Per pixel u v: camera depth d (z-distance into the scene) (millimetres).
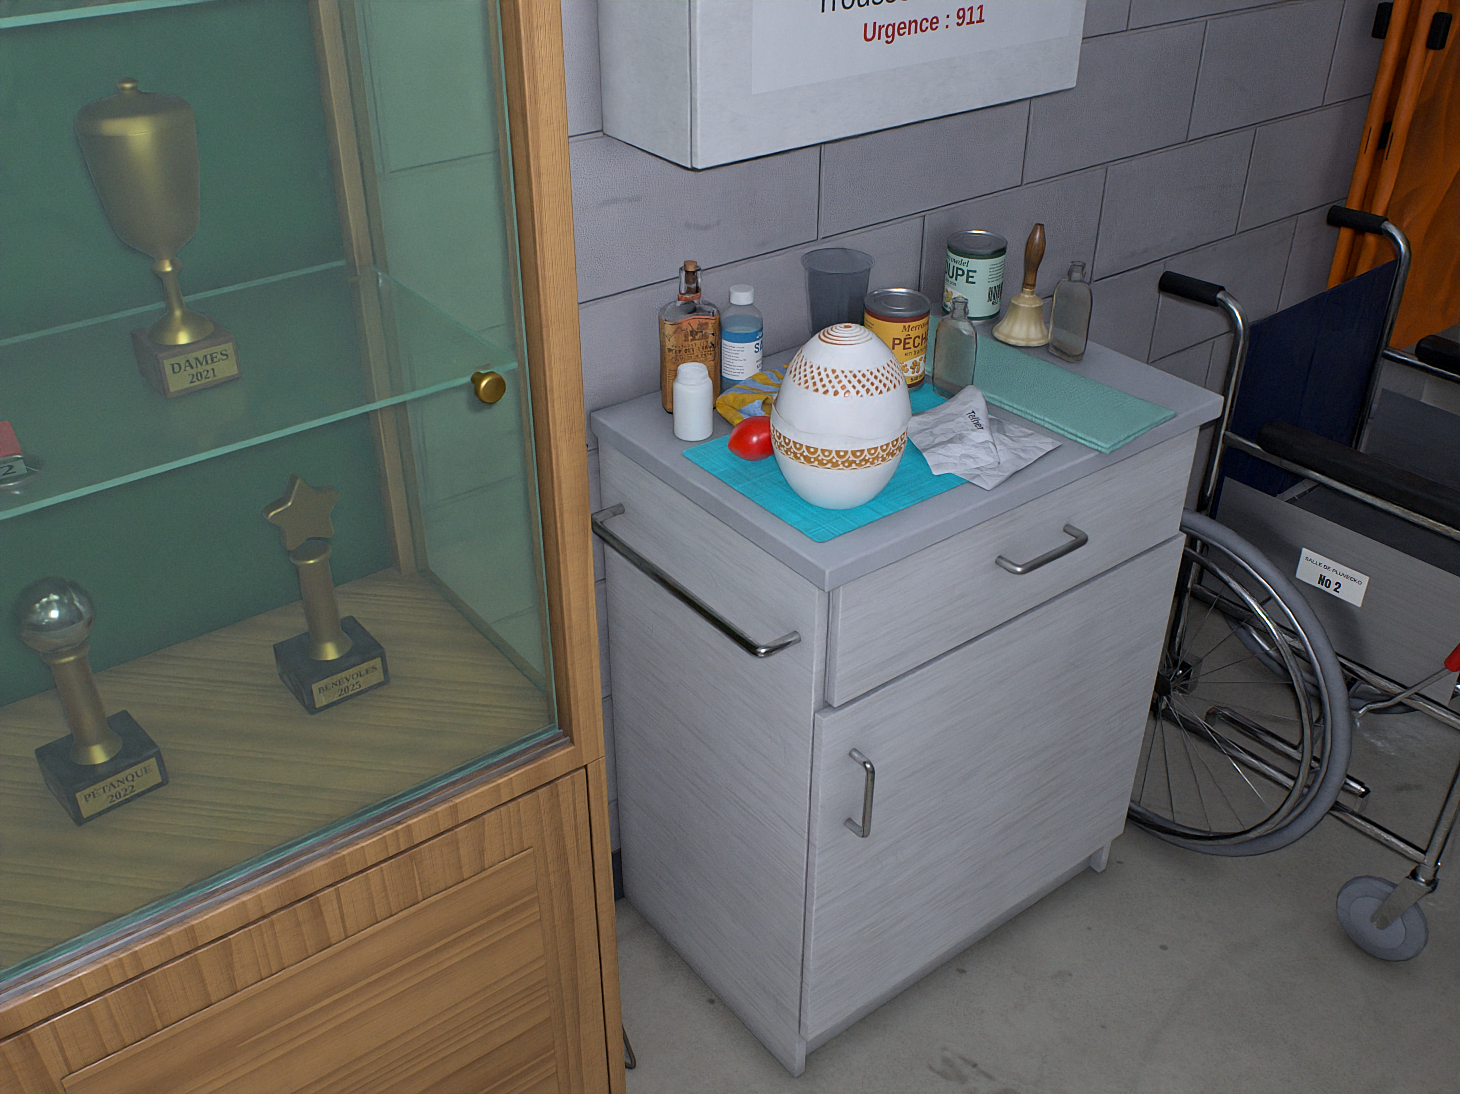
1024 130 1988
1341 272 2606
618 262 1647
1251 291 2569
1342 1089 1869
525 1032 1483
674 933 2060
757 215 1748
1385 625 1868
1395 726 2532
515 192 1069
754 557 1531
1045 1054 1921
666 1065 1906
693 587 1665
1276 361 1994
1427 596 1805
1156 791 2383
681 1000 2001
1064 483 1610
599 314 1663
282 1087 1290
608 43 1485
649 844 2026
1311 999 2000
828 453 1433
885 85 1537
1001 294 2117
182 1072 1205
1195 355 2543
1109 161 2140
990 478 1562
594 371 1695
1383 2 2381
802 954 1755
